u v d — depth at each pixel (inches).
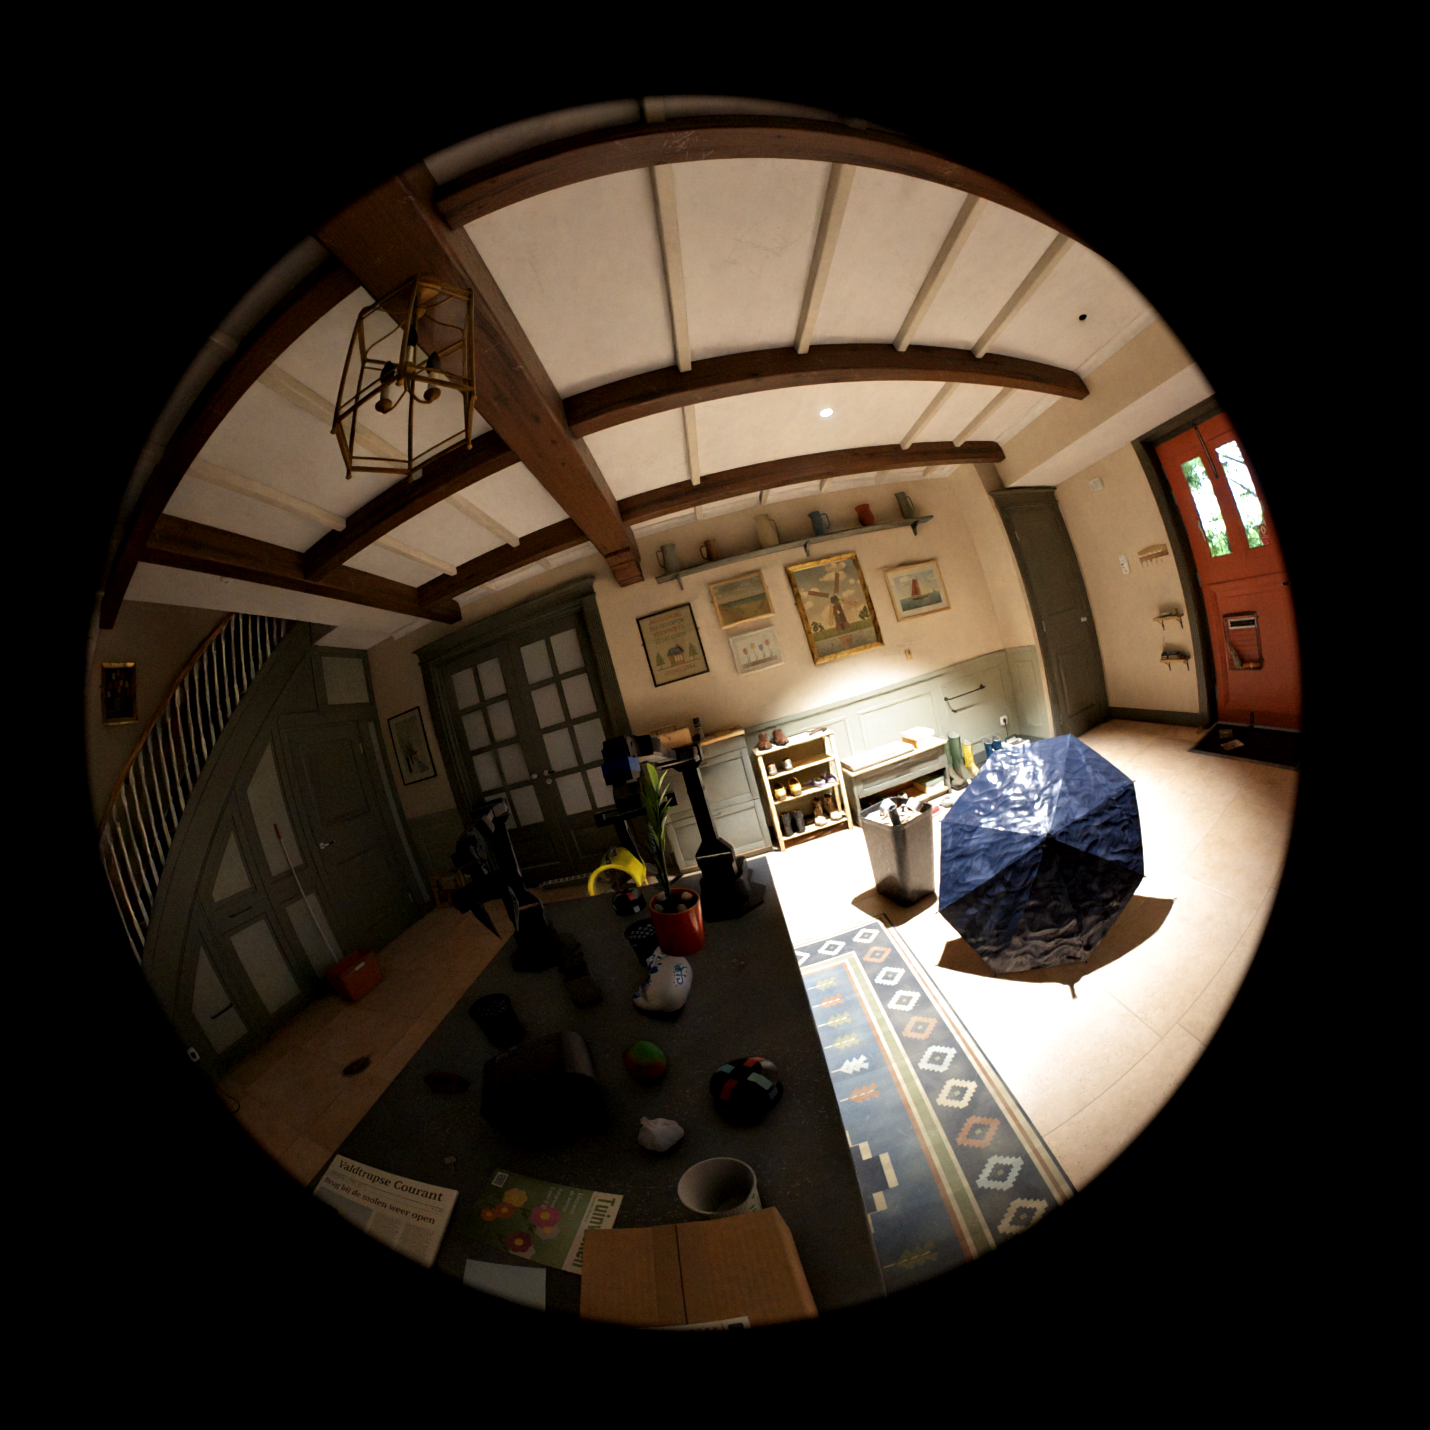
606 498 91.98
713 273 39.74
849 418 91.74
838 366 60.46
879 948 68.32
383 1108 16.07
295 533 58.97
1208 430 30.78
